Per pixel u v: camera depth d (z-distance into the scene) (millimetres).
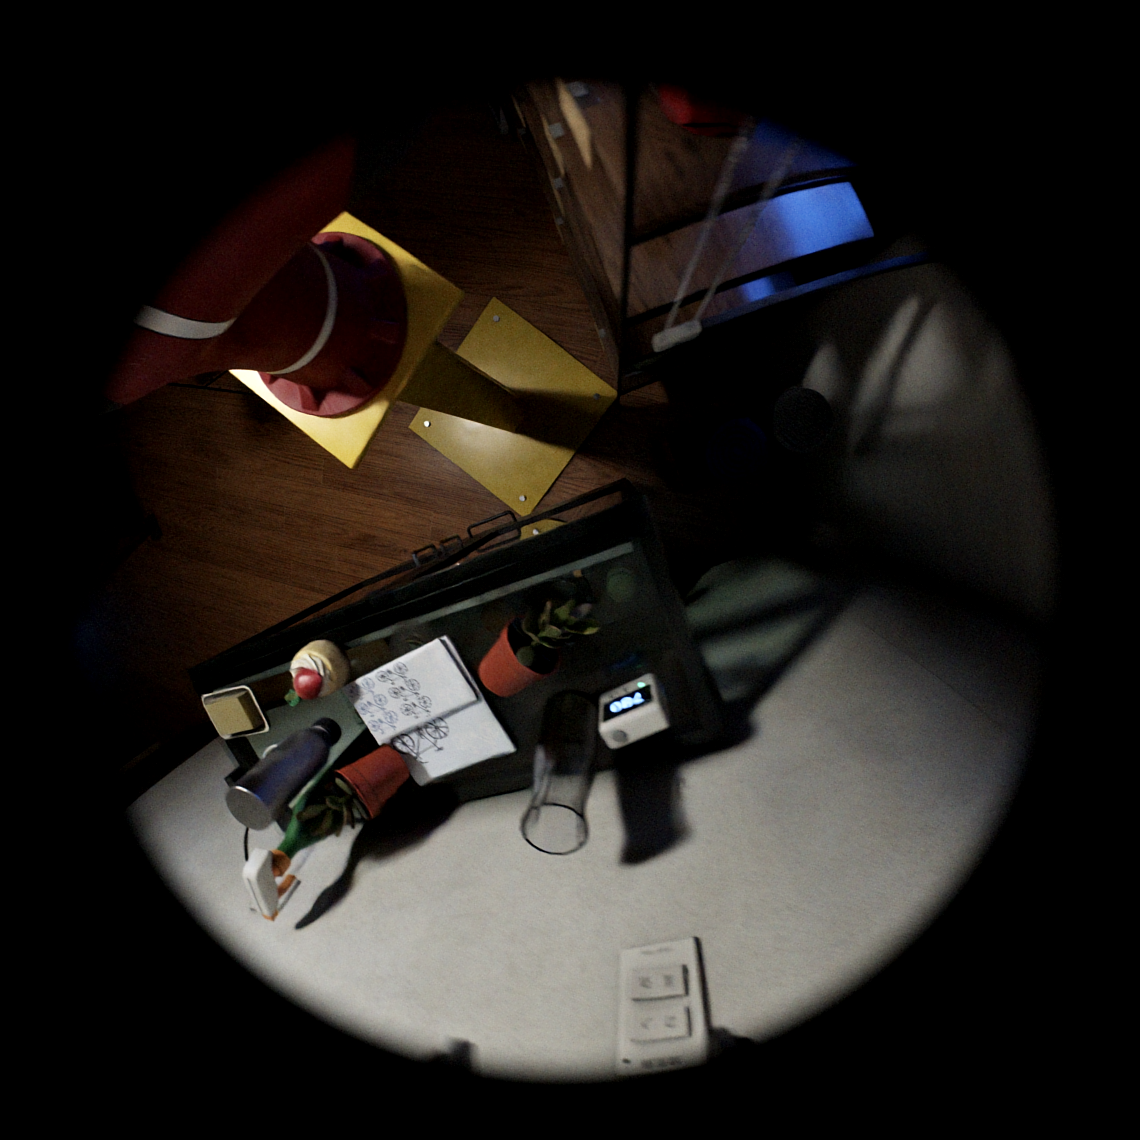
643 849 479
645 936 378
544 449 1398
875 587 841
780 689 663
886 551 909
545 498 1449
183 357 200
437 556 924
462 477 1462
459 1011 355
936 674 544
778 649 774
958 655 556
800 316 909
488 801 668
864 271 460
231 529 1609
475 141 1182
